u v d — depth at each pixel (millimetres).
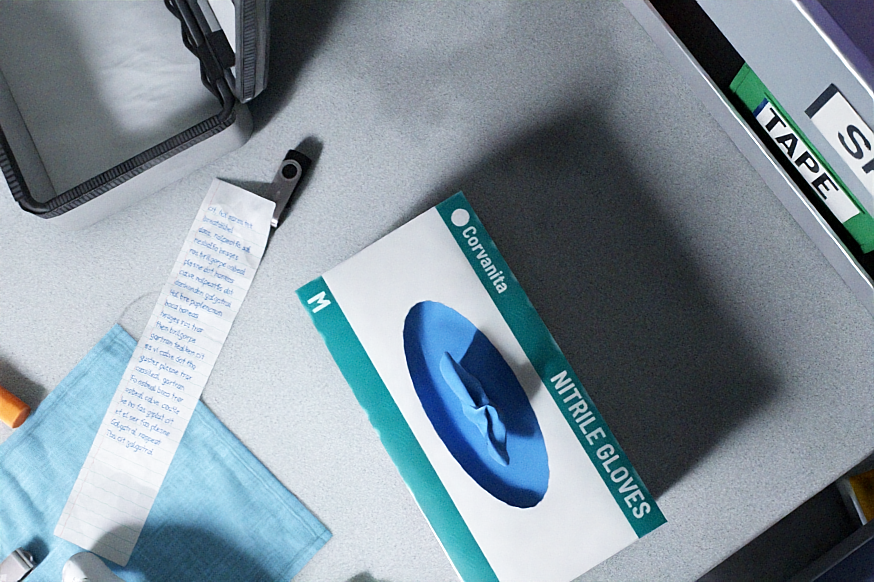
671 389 587
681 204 604
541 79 624
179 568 592
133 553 596
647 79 619
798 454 576
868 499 915
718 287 595
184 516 597
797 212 460
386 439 524
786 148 449
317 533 589
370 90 631
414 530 586
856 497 919
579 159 614
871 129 190
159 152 568
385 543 586
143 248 626
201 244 622
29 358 621
